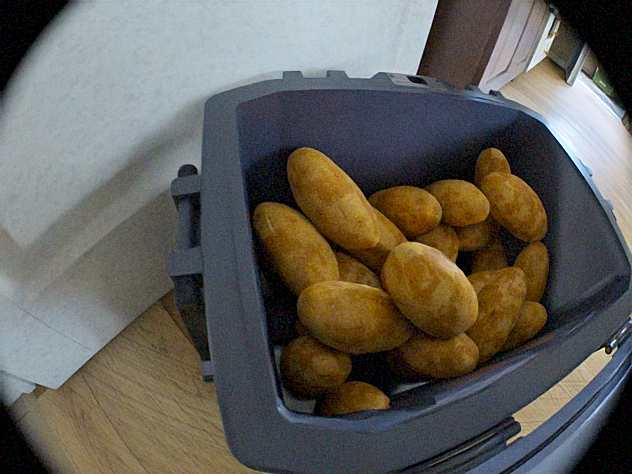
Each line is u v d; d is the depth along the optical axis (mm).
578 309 278
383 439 127
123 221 289
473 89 321
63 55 128
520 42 588
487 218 386
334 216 285
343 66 395
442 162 389
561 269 328
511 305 294
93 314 327
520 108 322
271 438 125
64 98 153
